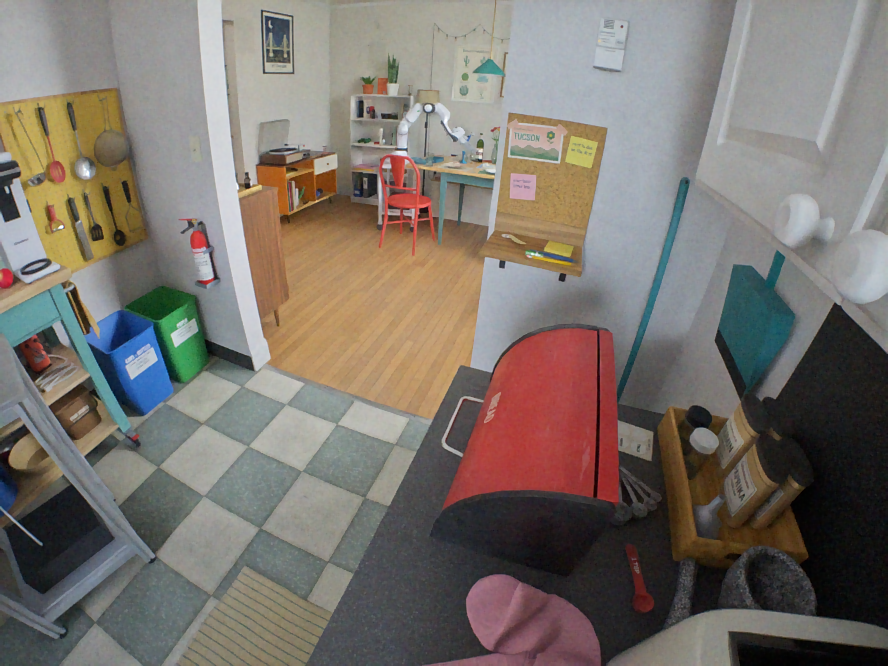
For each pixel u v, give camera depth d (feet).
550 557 1.368
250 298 6.194
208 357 6.706
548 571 1.431
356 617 1.241
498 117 13.273
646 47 2.679
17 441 3.807
